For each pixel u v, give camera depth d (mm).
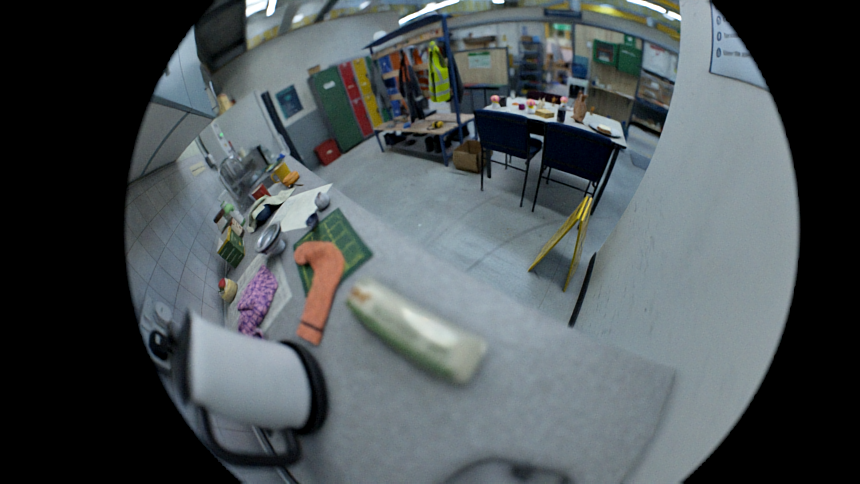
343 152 3170
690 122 219
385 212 1813
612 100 1967
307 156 2843
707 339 81
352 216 424
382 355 218
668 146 381
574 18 2236
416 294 280
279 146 1436
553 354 196
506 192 1788
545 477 65
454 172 2118
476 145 2161
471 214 1648
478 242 1446
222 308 237
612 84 1777
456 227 1571
